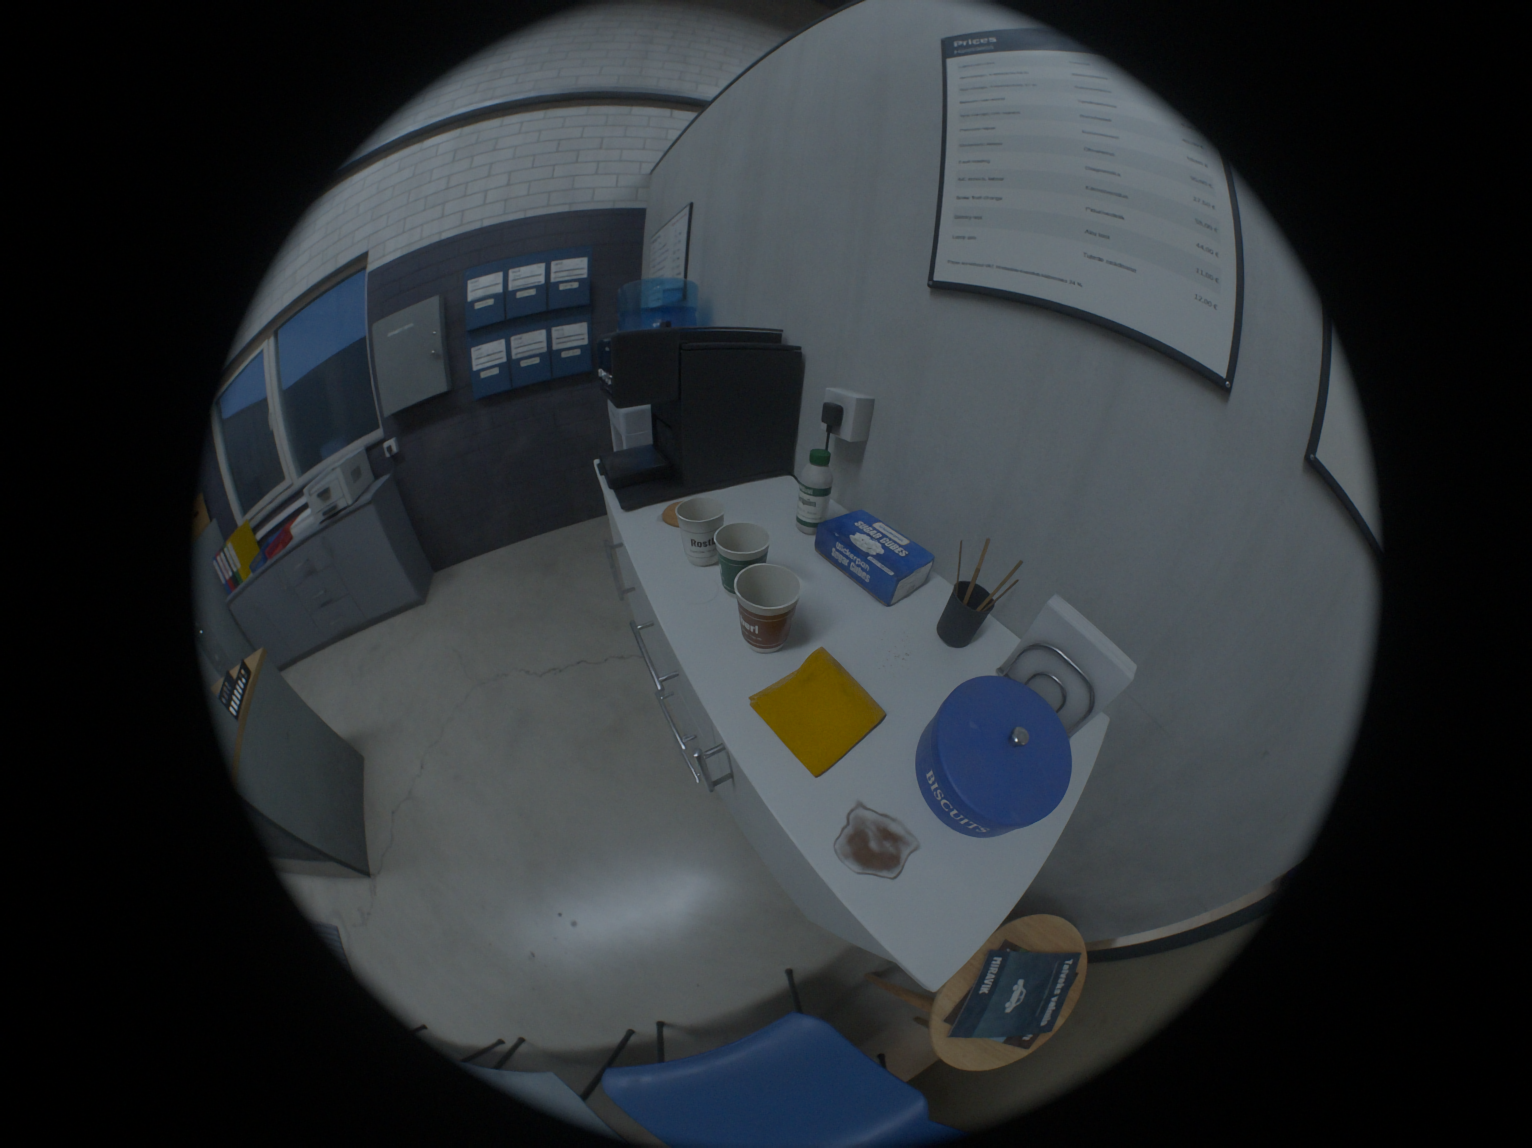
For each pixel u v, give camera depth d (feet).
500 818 2.248
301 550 1.651
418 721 2.673
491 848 1.919
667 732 3.648
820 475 1.818
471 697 3.309
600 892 2.004
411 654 3.431
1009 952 0.856
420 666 3.343
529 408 4.981
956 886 0.639
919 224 1.103
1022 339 1.033
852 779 0.952
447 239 1.882
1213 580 0.593
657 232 3.555
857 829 0.816
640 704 3.885
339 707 1.951
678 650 1.303
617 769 3.159
